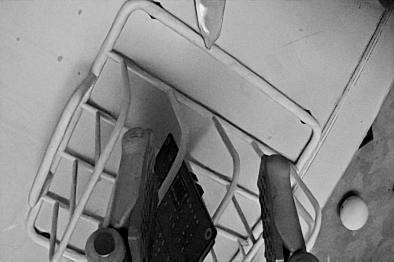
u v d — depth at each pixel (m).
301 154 0.374
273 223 0.161
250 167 0.366
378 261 0.642
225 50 0.320
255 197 0.369
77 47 0.291
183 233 0.257
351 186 0.556
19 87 0.290
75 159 0.313
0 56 0.277
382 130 0.533
